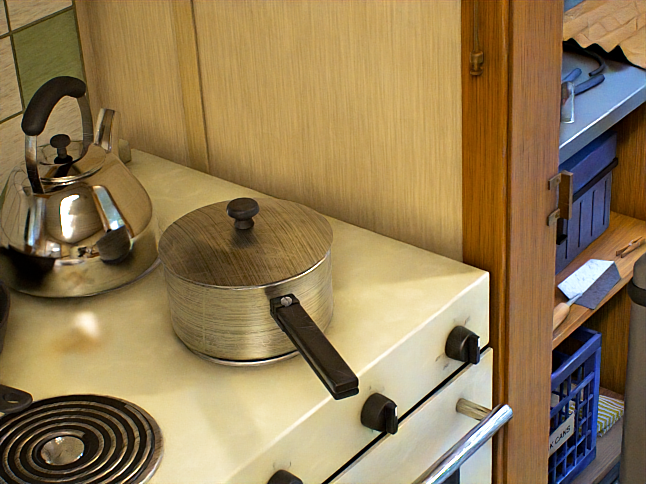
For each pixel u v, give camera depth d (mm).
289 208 1551
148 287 1648
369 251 1691
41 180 1607
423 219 1704
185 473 1355
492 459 1791
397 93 1644
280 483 1394
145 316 1596
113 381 1491
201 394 1463
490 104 1547
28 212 1601
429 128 1635
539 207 1662
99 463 1362
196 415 1433
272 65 1756
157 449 1382
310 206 1823
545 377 1809
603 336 2777
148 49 1894
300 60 1721
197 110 1874
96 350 1543
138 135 1988
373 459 1539
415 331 1544
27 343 1562
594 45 2341
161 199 1831
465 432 1692
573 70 2231
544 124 1613
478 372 1674
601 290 2399
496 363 1713
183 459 1374
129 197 1637
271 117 1798
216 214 1536
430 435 1625
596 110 2130
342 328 1554
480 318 1652
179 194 1840
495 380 1726
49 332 1578
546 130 1621
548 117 1616
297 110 1762
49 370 1515
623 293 2699
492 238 1630
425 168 1666
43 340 1565
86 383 1491
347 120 1714
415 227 1719
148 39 1885
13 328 1589
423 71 1604
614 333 2756
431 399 1606
